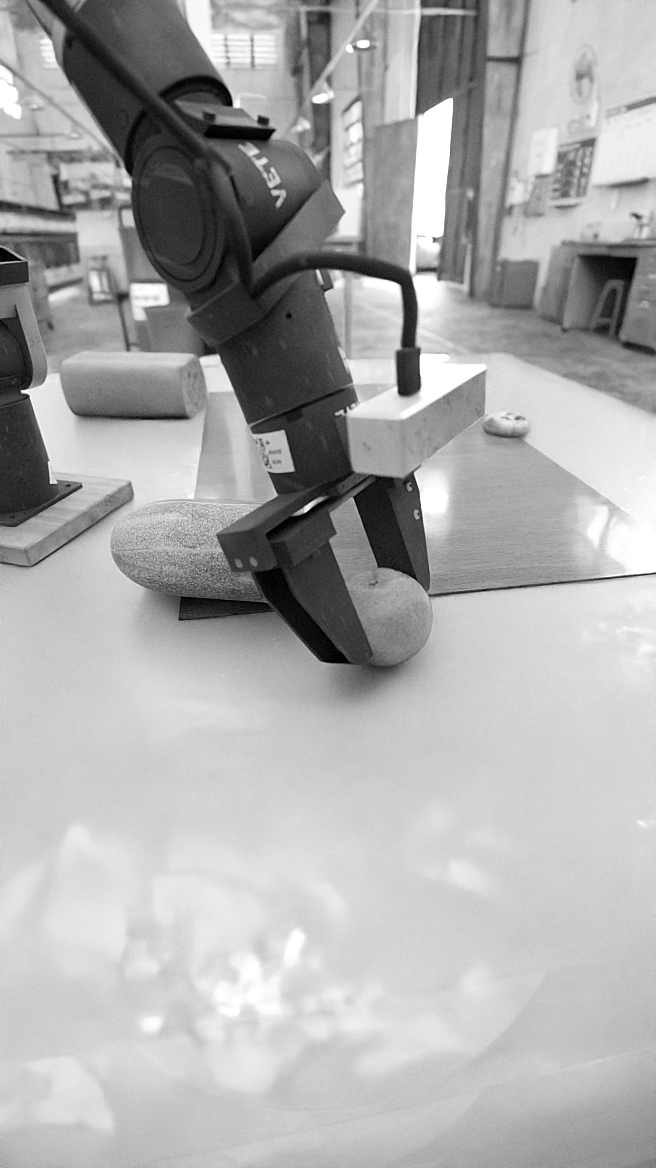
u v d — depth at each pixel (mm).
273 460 267
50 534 439
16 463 446
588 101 5302
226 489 545
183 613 367
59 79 19460
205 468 595
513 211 6910
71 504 483
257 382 249
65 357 4405
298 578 252
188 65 215
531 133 6320
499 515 485
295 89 20715
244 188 216
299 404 249
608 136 5072
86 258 7919
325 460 259
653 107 4507
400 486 321
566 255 5256
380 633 290
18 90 18627
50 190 21166
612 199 5129
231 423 737
